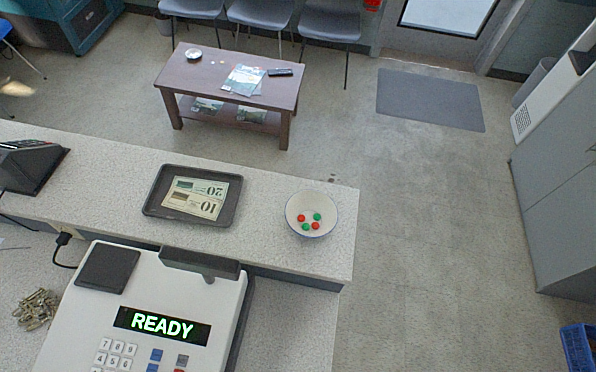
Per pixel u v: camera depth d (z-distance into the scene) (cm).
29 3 238.7
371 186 227.6
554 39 267.0
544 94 234.7
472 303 188.3
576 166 179.6
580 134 181.2
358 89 281.8
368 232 208.1
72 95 253.7
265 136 245.3
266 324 90.4
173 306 73.3
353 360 167.9
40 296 87.9
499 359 173.2
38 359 68.8
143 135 237.4
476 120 270.4
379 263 197.4
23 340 84.1
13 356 82.0
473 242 209.7
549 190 196.2
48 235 99.6
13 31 263.0
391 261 198.6
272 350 87.0
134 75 270.9
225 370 74.7
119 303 73.1
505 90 295.7
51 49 271.2
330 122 258.1
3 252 95.8
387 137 253.8
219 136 242.1
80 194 89.0
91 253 76.9
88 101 251.5
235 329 79.5
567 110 194.3
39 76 262.3
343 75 290.5
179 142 236.3
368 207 218.2
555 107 223.2
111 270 75.1
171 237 84.2
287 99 206.9
